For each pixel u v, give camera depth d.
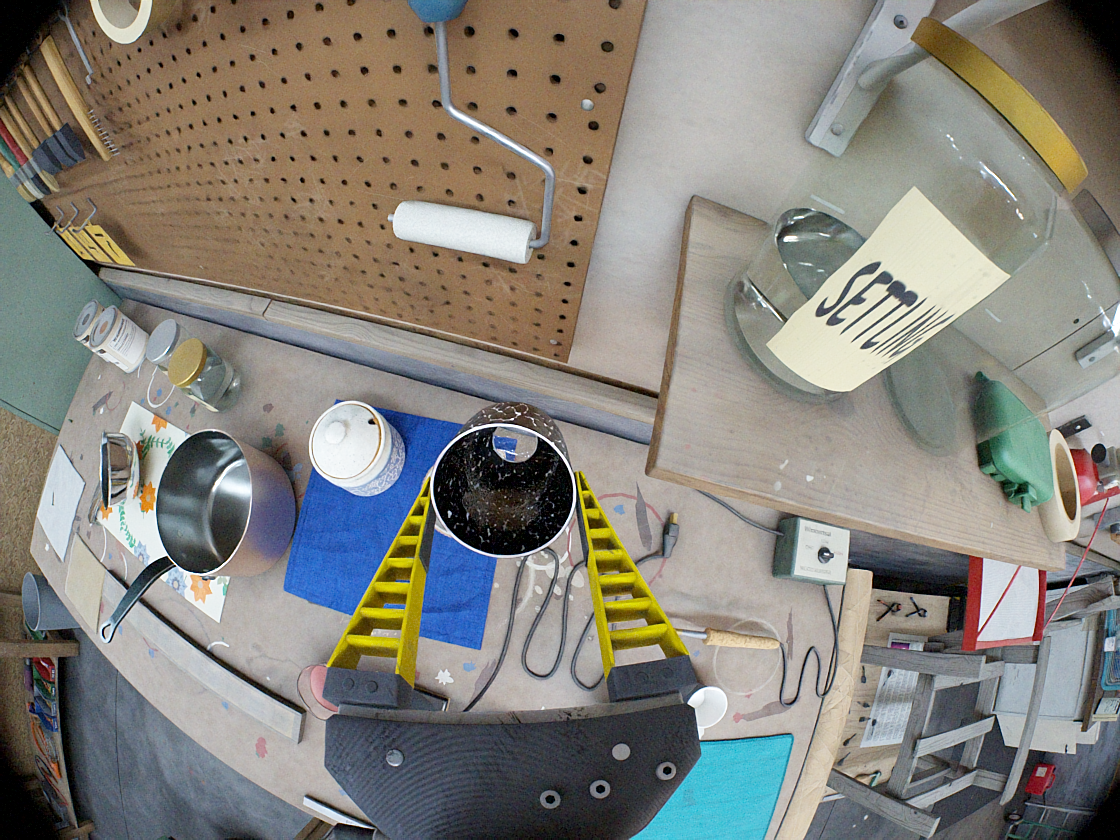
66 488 0.420
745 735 0.456
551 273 0.324
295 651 0.438
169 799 0.639
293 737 0.374
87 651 0.799
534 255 0.308
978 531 0.171
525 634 0.494
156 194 0.270
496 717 0.109
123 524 0.437
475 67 0.163
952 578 1.216
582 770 0.090
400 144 0.221
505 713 0.110
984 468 0.182
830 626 0.526
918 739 0.581
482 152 0.222
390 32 0.144
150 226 0.332
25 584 0.563
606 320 0.405
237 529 0.481
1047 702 0.671
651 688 0.115
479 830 0.072
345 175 0.253
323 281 0.411
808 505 0.167
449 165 0.235
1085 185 0.070
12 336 0.277
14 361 0.296
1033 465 0.162
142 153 0.204
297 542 0.495
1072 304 0.140
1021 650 0.594
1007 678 1.035
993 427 0.178
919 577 1.311
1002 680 1.064
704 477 0.167
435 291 0.387
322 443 0.445
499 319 0.410
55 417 0.458
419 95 0.183
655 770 0.089
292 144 0.222
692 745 0.096
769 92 0.154
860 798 0.627
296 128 0.207
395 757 0.087
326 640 0.453
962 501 0.178
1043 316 0.171
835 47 0.113
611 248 0.310
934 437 0.191
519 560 0.529
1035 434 0.173
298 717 0.388
